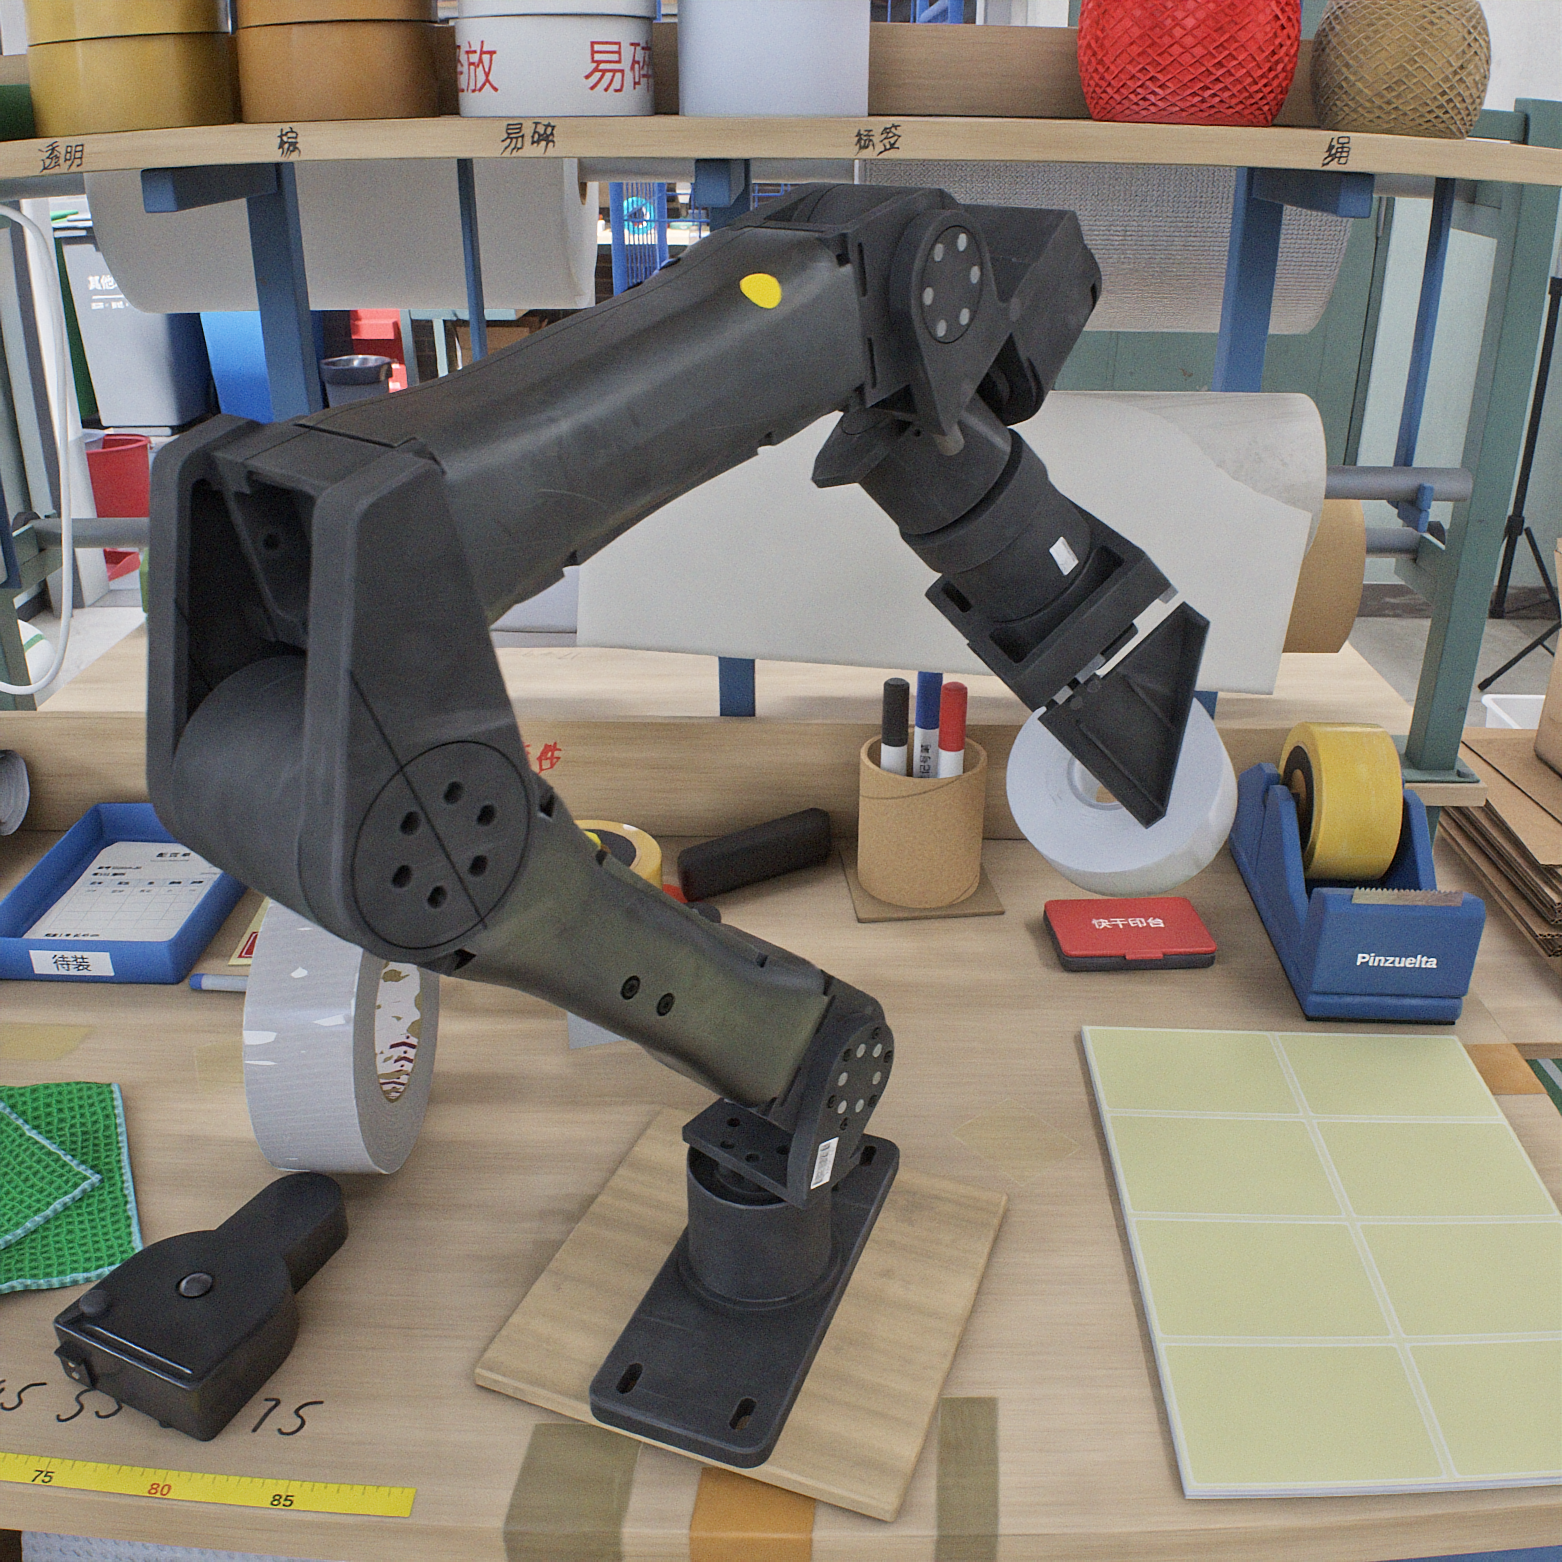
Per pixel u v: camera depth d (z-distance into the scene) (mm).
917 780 873
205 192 729
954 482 525
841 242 432
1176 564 775
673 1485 532
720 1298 584
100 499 4522
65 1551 1091
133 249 983
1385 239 3477
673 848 988
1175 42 678
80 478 3819
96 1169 680
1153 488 762
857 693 1251
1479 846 1370
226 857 356
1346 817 850
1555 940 1230
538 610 1128
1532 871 1249
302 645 370
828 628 775
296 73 686
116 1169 681
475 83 702
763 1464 530
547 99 693
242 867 352
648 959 450
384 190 959
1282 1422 551
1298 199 752
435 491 316
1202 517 767
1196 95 691
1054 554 552
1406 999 797
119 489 4537
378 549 309
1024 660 551
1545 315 3536
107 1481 519
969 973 849
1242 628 791
